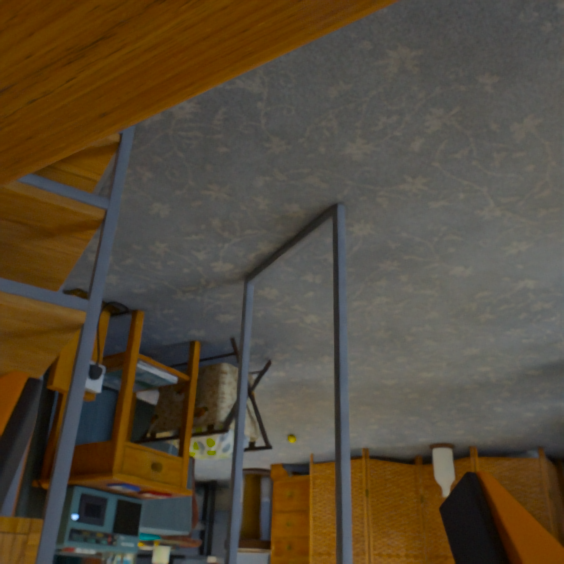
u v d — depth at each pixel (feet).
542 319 6.931
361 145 4.377
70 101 0.701
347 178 4.722
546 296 6.417
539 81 3.800
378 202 4.994
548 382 8.858
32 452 6.835
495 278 6.095
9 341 3.743
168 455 6.862
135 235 5.553
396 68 3.739
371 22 3.447
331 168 4.618
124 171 4.007
